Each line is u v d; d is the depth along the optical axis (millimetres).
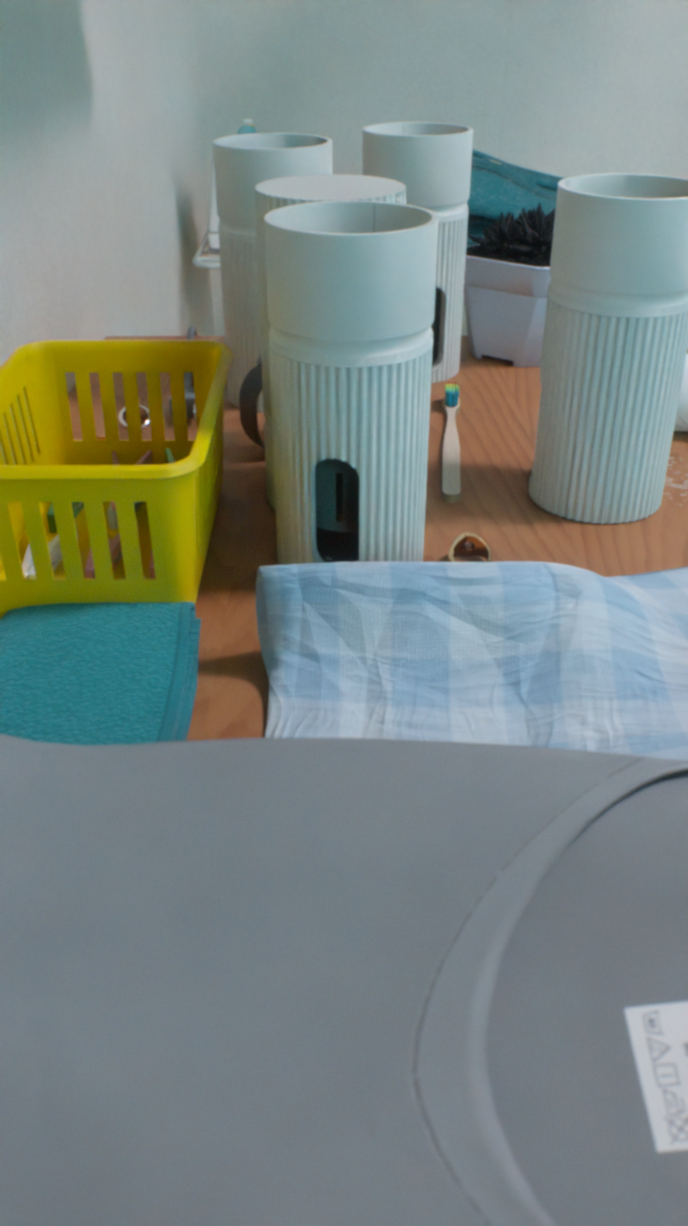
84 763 290
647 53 1556
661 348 557
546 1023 239
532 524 608
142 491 464
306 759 288
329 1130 214
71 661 454
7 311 661
